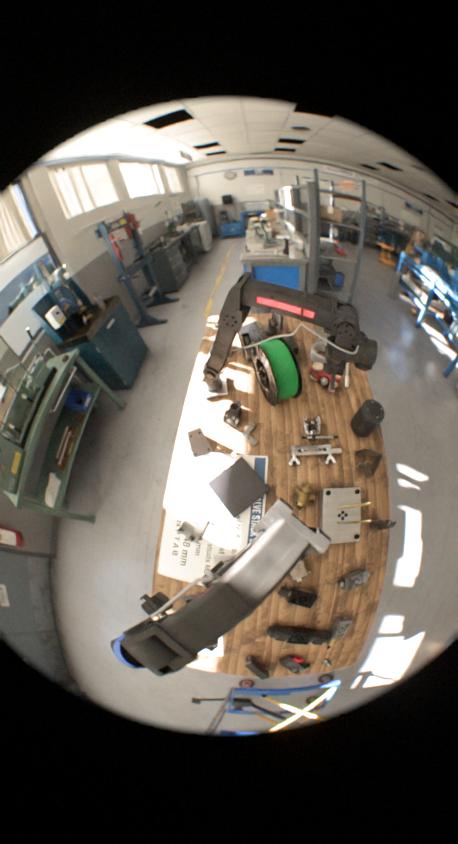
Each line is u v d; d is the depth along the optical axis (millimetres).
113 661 586
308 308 342
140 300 2298
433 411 1338
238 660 292
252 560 176
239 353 864
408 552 863
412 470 1173
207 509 578
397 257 3610
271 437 658
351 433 611
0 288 625
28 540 960
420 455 1204
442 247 1446
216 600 144
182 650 95
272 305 370
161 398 1937
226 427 703
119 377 1866
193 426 727
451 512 839
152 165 1598
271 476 598
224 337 503
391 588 755
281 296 345
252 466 621
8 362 932
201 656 310
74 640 645
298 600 369
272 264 1451
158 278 2807
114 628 864
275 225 2284
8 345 938
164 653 90
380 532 436
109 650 680
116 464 1669
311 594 371
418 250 1260
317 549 186
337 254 1284
